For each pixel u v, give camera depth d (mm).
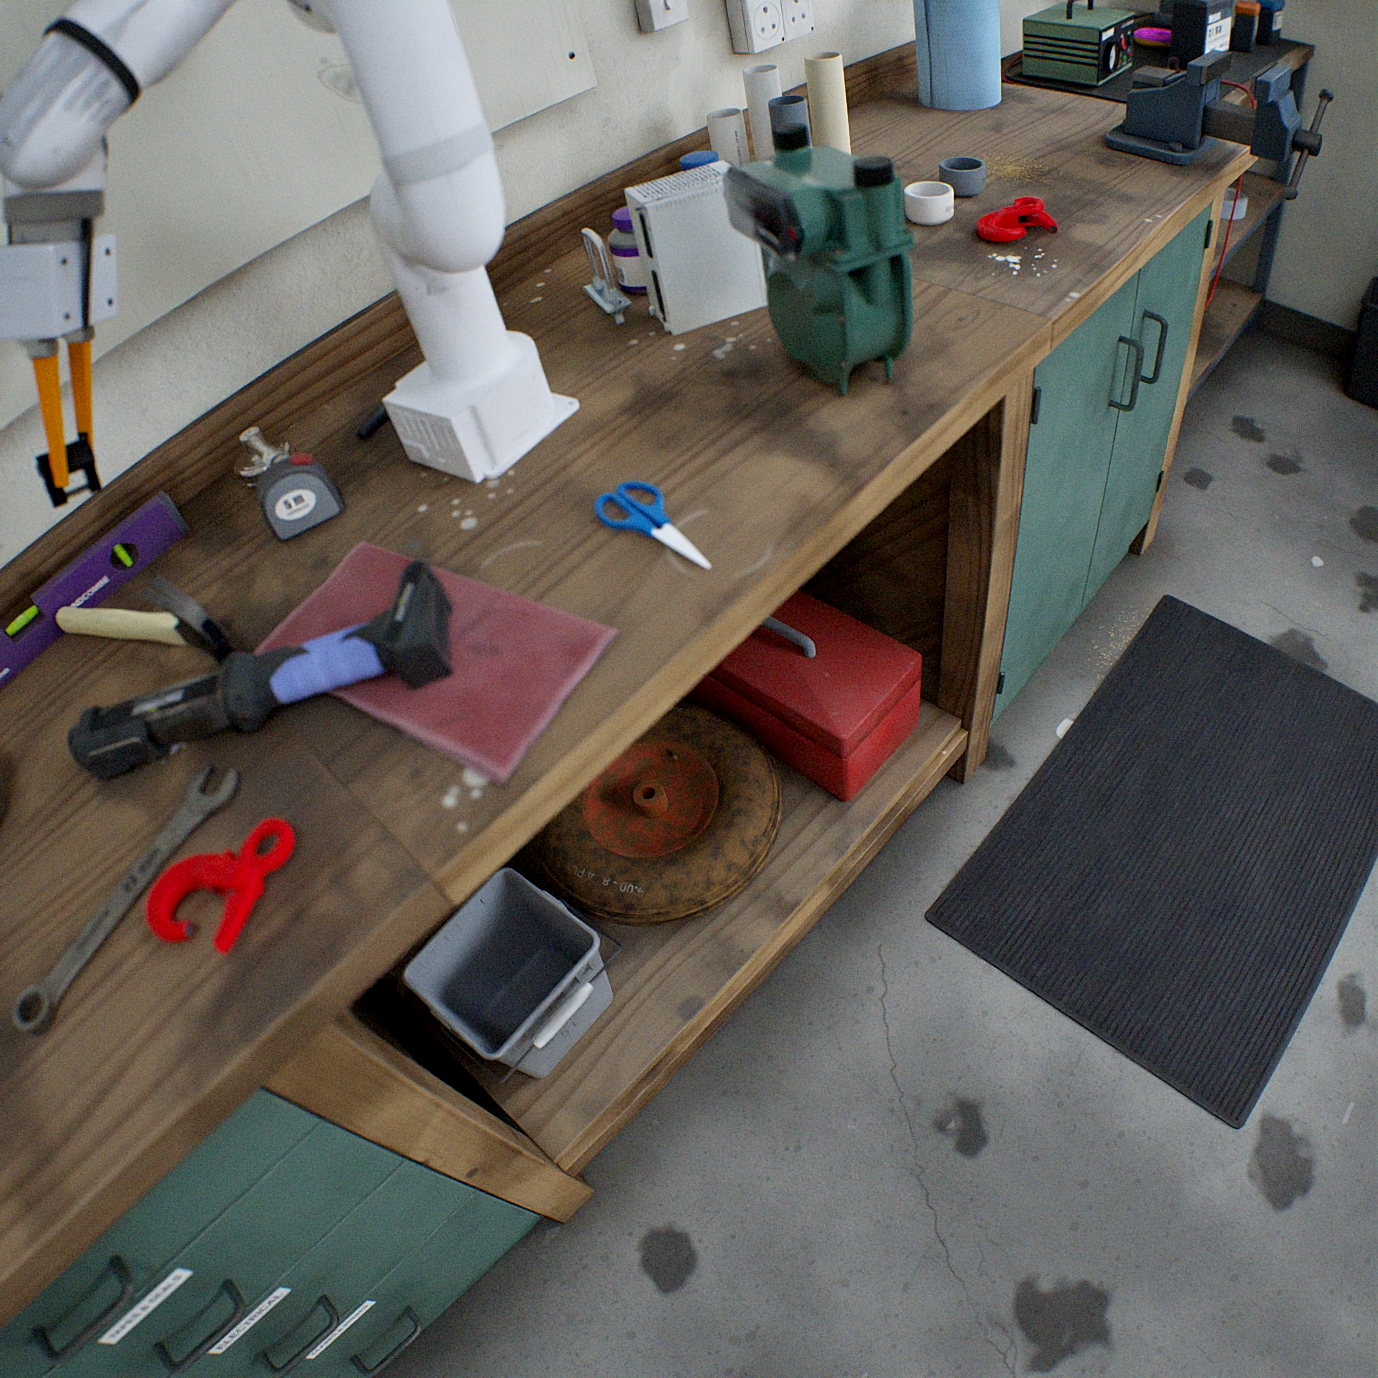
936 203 988
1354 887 1271
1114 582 1770
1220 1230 1030
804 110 1018
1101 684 1622
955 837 1500
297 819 628
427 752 643
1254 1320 941
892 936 1416
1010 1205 1127
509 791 608
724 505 747
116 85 455
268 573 818
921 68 1277
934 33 1203
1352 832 1327
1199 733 1514
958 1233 1119
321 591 777
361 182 879
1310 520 1771
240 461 919
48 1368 560
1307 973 1210
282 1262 739
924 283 926
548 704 644
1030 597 1332
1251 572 1716
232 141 757
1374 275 1873
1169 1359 943
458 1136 860
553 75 961
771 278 778
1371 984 1174
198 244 791
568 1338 1123
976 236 982
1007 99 1302
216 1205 630
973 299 890
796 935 1302
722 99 1195
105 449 857
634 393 880
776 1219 1183
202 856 600
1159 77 1021
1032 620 1396
